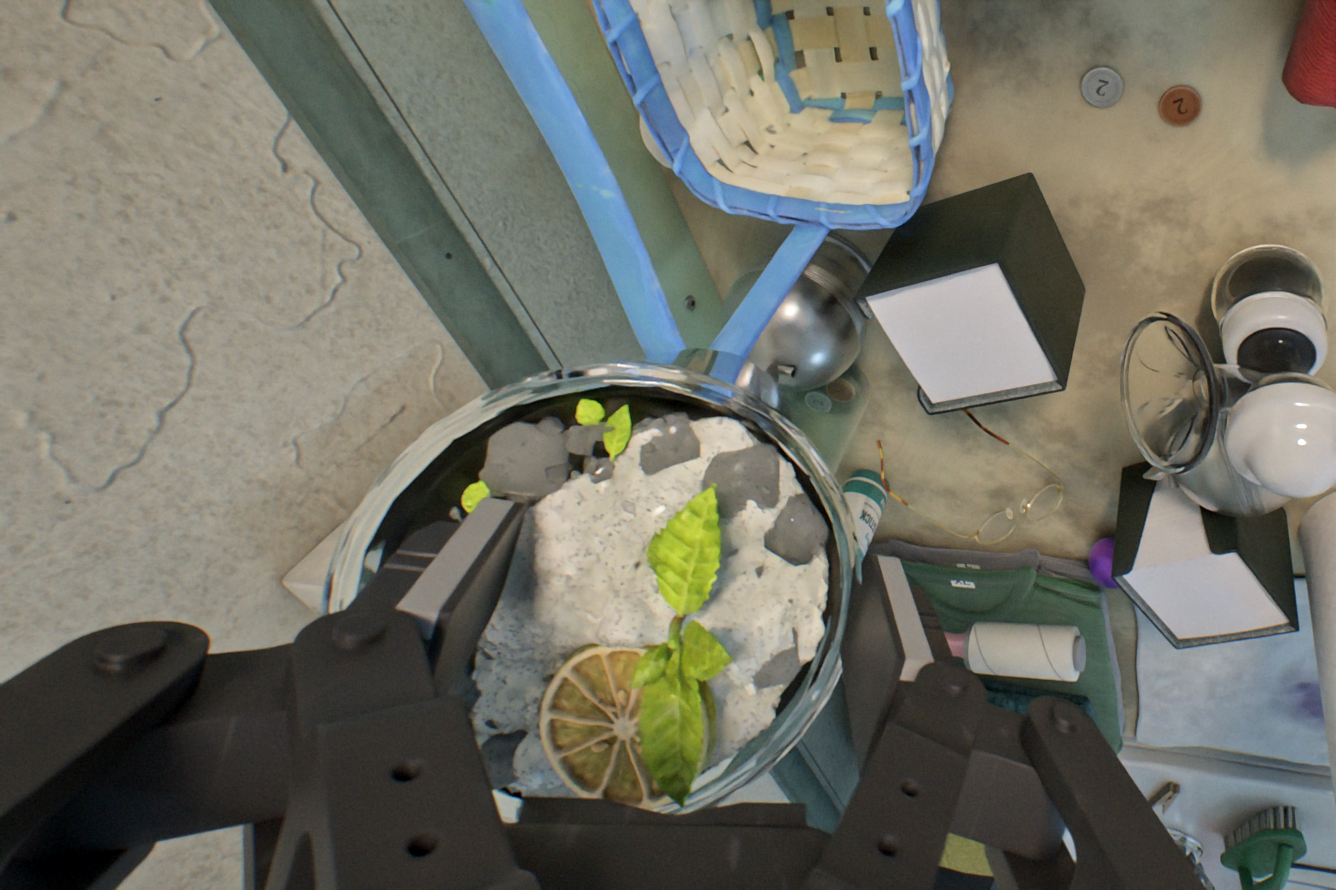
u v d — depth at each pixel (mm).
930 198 507
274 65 326
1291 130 428
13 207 257
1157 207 474
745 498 145
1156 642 751
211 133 309
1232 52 410
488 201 428
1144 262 500
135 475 285
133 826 79
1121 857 96
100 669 77
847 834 80
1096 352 554
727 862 79
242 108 319
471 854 66
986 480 668
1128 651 779
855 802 85
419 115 391
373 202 364
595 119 482
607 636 131
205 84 307
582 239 492
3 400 254
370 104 363
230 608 312
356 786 69
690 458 147
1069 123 454
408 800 69
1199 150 446
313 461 342
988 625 707
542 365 455
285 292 333
